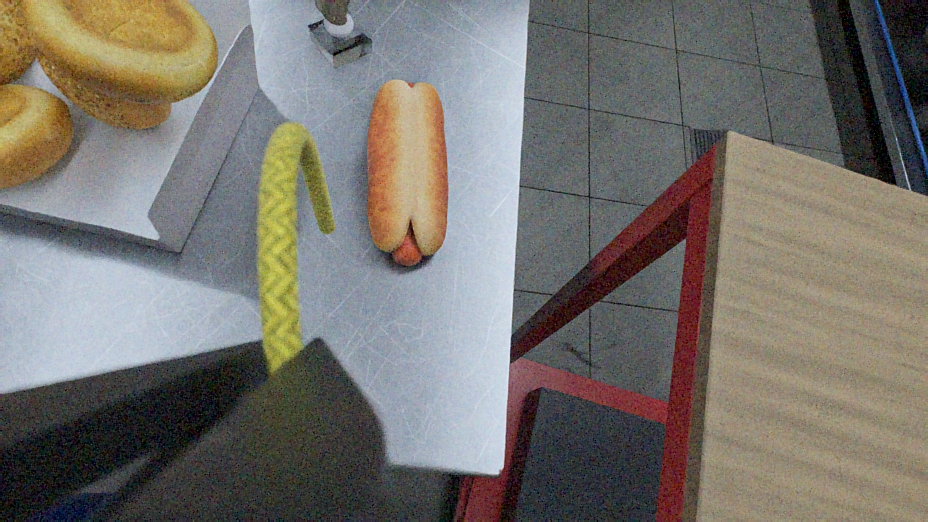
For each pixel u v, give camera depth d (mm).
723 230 316
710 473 261
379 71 361
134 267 287
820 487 268
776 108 1628
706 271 318
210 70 251
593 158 1447
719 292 300
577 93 1523
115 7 232
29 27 212
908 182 1329
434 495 1073
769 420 276
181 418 77
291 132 118
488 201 337
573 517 863
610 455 909
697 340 307
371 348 291
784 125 1607
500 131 358
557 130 1462
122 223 294
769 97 1641
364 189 326
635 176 1447
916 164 1357
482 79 372
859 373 295
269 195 100
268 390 68
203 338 279
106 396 65
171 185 248
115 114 278
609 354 1245
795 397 284
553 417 917
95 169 303
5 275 275
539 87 1508
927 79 1486
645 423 940
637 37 1645
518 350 904
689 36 1684
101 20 224
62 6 215
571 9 1643
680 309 339
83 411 59
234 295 290
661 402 1079
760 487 263
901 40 1531
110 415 63
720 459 265
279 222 99
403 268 311
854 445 279
